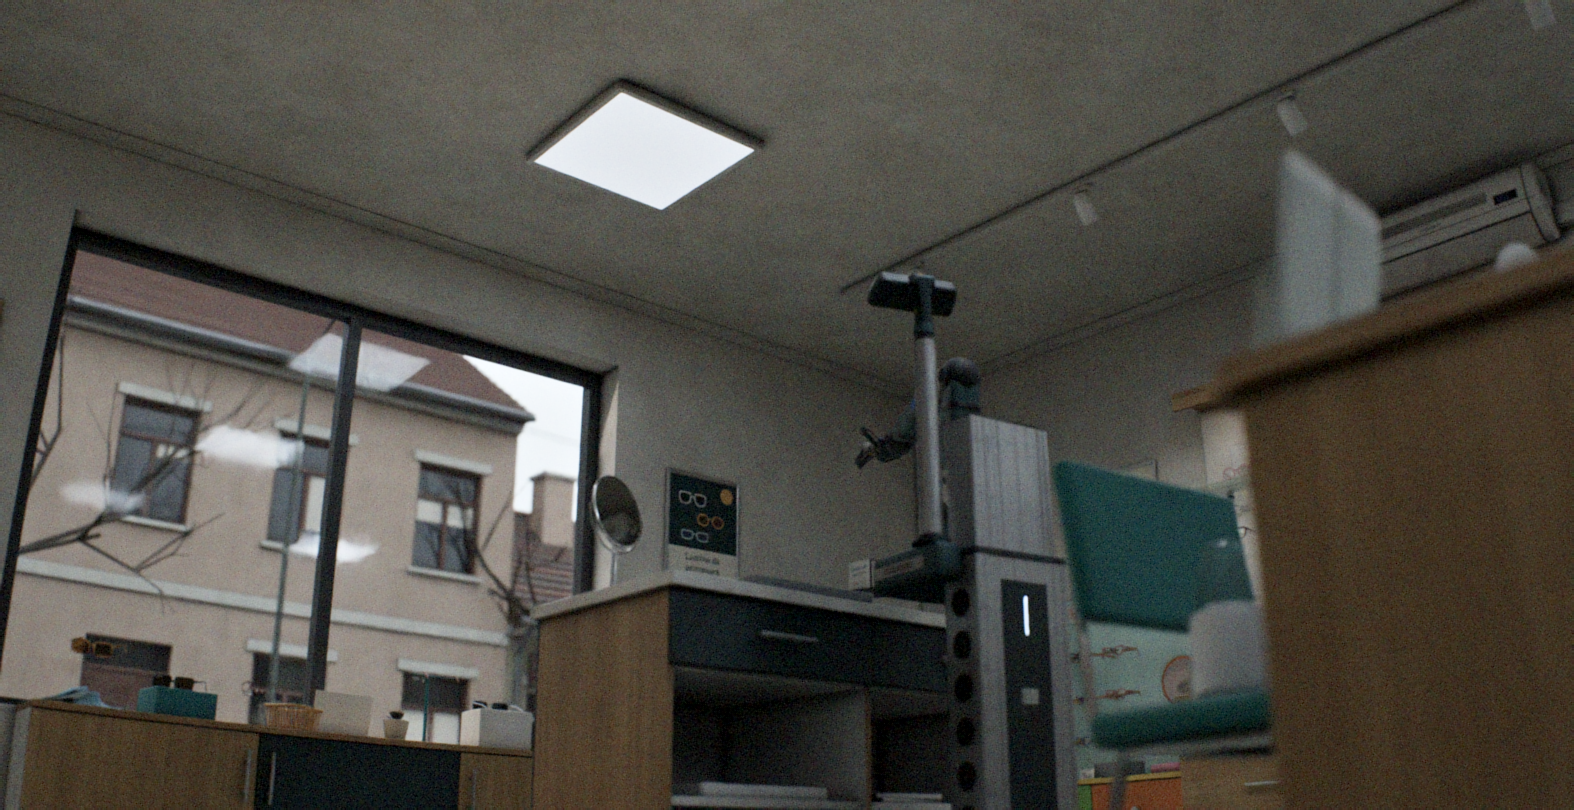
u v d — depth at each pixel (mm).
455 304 4946
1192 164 4429
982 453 2756
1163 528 1901
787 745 3085
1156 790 4686
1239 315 5220
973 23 3676
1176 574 1873
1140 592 1806
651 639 2635
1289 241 1205
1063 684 2672
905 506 6397
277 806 3646
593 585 5193
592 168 4407
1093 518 1814
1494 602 951
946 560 2650
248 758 3593
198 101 3979
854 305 5607
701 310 5653
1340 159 4365
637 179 4485
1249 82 3930
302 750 3748
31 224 3883
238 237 4390
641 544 5253
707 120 4155
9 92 3856
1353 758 1014
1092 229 4914
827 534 5983
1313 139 4244
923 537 2695
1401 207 4682
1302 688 1066
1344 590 1057
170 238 4228
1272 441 1146
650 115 4090
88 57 3705
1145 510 1894
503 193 4632
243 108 4033
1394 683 1002
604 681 2739
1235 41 3724
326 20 3606
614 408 5371
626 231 4932
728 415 5761
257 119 4101
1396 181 4500
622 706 2665
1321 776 1033
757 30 3714
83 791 3277
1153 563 1852
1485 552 966
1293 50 3755
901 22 3676
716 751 3246
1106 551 1800
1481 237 4279
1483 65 3774
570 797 2746
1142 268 5240
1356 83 3909
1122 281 5362
